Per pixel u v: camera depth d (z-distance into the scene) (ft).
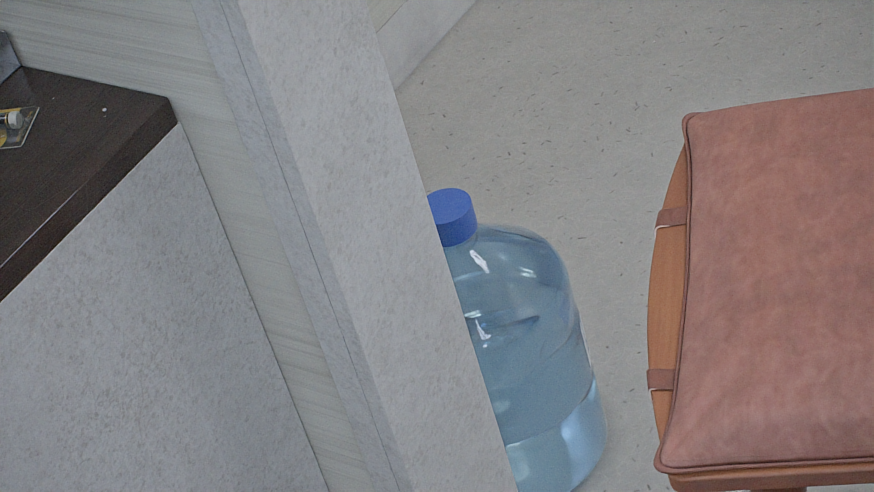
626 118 9.585
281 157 5.663
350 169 5.868
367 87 5.852
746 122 5.306
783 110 5.285
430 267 6.332
